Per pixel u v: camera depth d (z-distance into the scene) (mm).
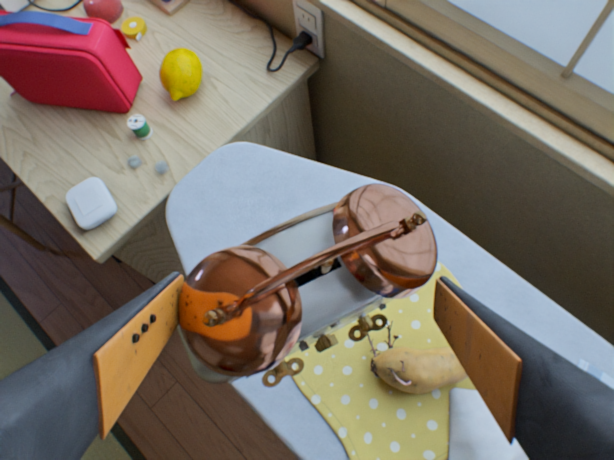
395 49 668
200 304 148
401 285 153
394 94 792
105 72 741
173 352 1382
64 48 712
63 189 789
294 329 145
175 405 1324
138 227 767
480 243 962
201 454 1269
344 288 158
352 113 950
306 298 155
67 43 715
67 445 88
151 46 900
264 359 143
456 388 545
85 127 836
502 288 591
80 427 93
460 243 618
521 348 103
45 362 92
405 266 153
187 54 801
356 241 129
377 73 782
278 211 655
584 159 576
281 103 897
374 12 689
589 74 547
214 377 177
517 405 100
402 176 995
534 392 93
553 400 87
